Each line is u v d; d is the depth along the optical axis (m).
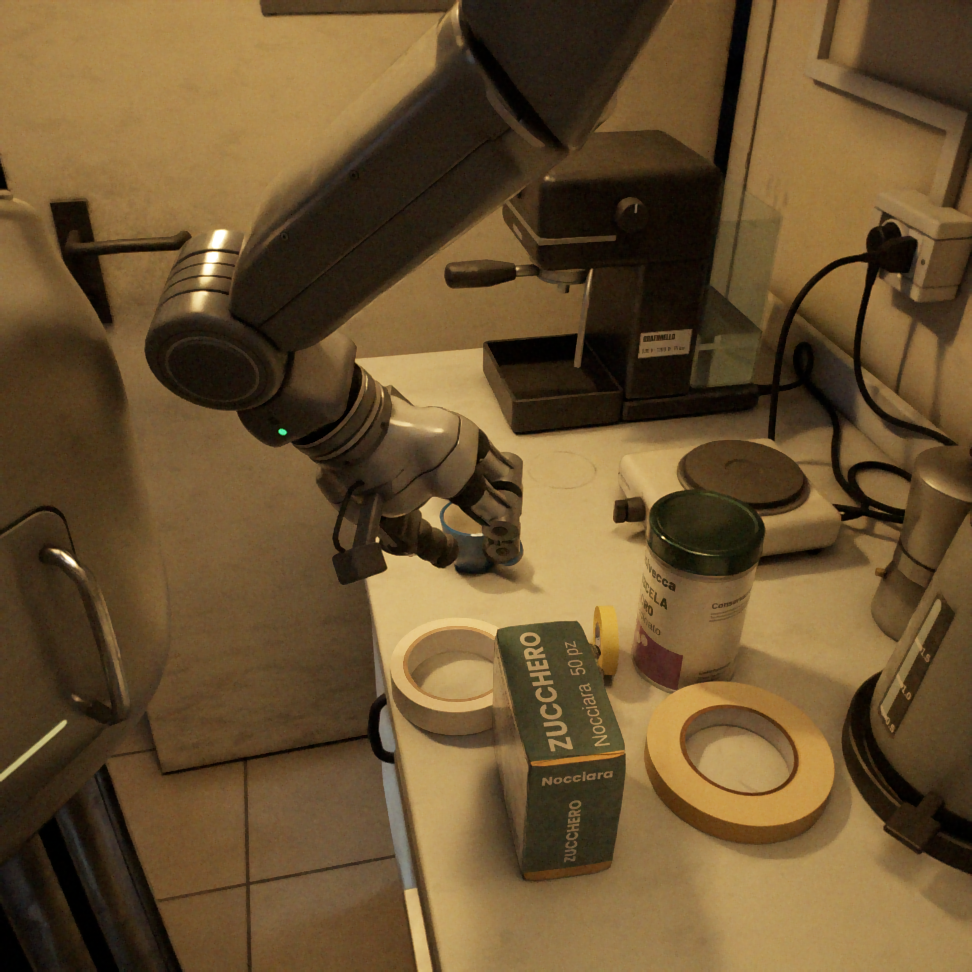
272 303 0.440
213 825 1.685
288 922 1.534
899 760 0.636
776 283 1.285
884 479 1.004
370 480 0.547
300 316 0.446
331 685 1.753
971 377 0.940
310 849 1.647
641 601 0.735
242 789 1.750
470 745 0.696
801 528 0.859
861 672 0.765
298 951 1.494
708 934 0.576
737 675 0.760
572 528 0.922
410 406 0.556
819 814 0.644
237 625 1.621
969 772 0.595
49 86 1.117
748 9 3.994
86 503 0.399
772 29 1.224
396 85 0.380
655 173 0.932
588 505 0.955
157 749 1.729
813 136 1.160
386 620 0.807
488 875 0.607
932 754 0.611
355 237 0.408
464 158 0.374
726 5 1.267
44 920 0.504
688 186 0.942
